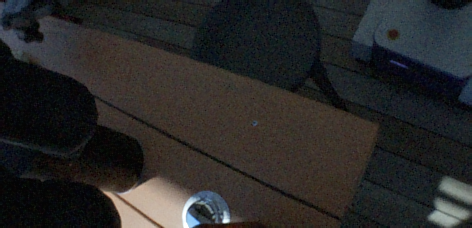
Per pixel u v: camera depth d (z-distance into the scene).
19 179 0.071
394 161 1.207
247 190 0.431
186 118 0.500
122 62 0.592
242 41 0.754
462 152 1.106
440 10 1.011
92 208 0.075
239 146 0.453
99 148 0.417
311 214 0.389
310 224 0.386
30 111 0.076
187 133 0.492
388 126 1.251
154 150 0.508
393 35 1.051
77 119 0.084
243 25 0.765
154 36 1.900
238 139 0.456
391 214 1.159
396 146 1.218
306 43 0.685
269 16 0.742
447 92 1.068
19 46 0.789
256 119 0.453
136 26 1.993
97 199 0.078
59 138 0.083
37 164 0.335
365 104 1.313
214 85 0.495
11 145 0.386
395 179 1.187
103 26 2.139
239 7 0.783
